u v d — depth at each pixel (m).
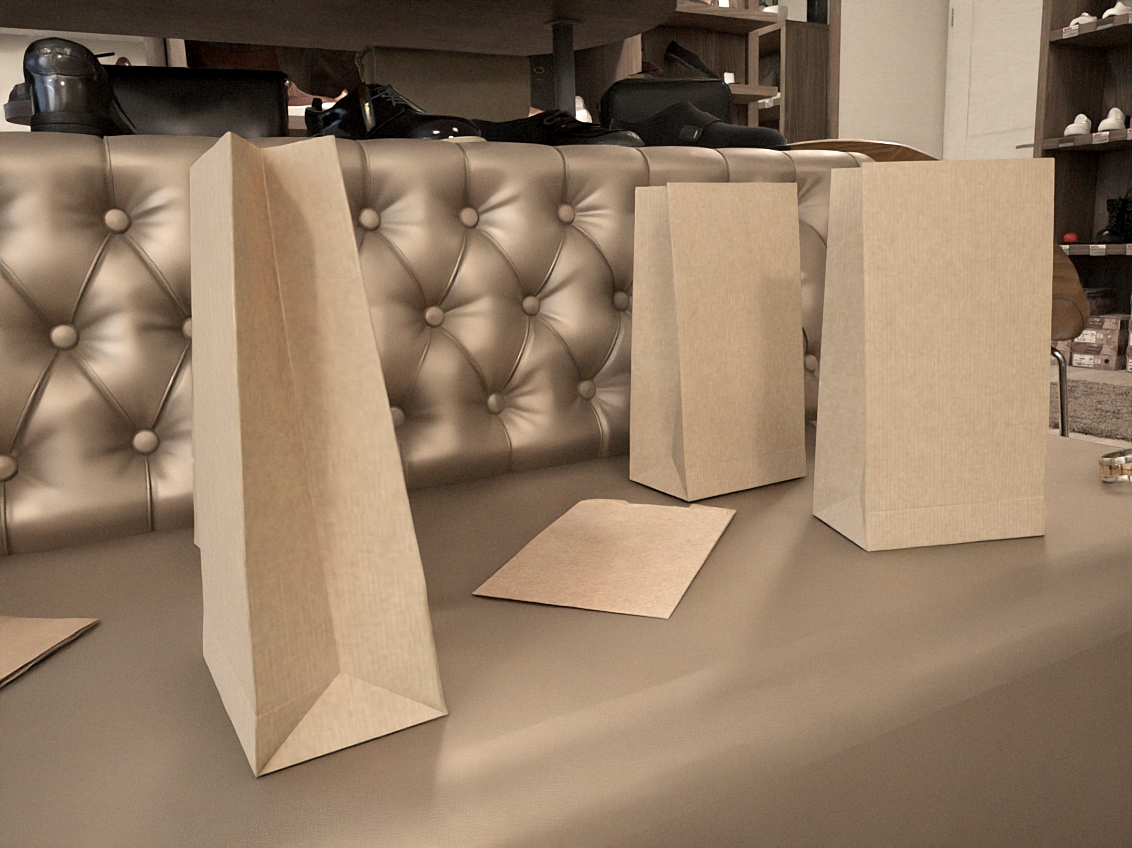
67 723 0.385
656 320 0.703
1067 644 0.478
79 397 0.614
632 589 0.507
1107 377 3.498
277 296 0.345
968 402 0.551
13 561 0.591
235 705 0.369
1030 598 0.489
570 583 0.520
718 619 0.465
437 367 0.737
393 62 1.165
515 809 0.333
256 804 0.323
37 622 0.490
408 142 0.745
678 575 0.524
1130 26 3.475
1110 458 0.676
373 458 0.351
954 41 4.576
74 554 0.601
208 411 0.381
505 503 0.696
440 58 1.192
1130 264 3.932
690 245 0.658
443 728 0.369
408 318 0.731
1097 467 0.737
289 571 0.345
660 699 0.387
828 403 0.605
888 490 0.553
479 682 0.408
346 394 0.347
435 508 0.688
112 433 0.630
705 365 0.672
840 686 0.412
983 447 0.557
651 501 0.688
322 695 0.360
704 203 0.661
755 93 3.797
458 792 0.333
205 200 0.356
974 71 4.497
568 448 0.791
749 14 3.716
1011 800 0.472
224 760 0.352
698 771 0.366
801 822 0.391
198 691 0.410
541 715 0.376
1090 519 0.604
